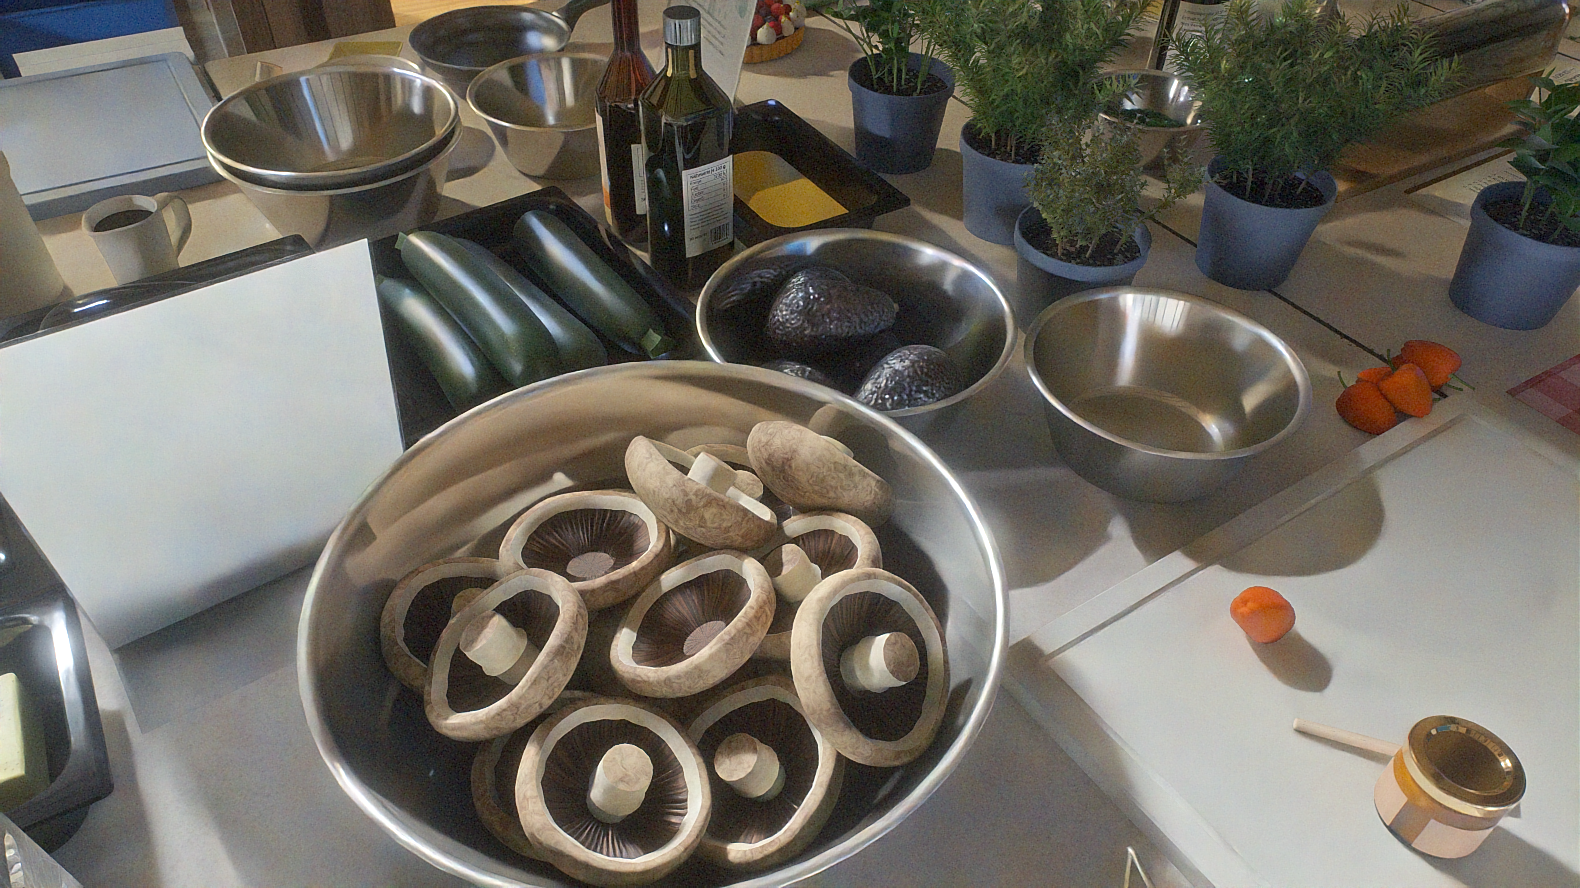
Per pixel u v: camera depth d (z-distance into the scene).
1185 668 0.751
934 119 1.247
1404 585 0.811
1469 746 0.640
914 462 0.756
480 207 1.210
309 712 0.588
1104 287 0.966
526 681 0.579
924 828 0.682
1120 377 0.995
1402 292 1.126
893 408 0.857
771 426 0.713
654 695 0.617
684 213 1.035
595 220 1.120
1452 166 1.322
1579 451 0.953
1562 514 0.869
